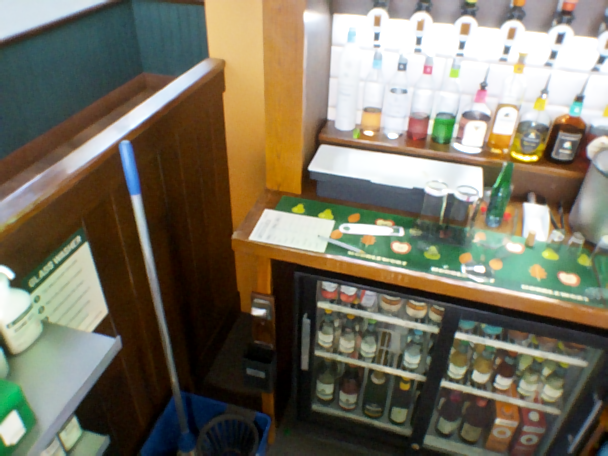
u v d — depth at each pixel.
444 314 1.356
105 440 1.223
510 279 1.269
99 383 1.425
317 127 1.636
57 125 3.892
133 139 1.343
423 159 1.600
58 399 0.866
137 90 4.801
